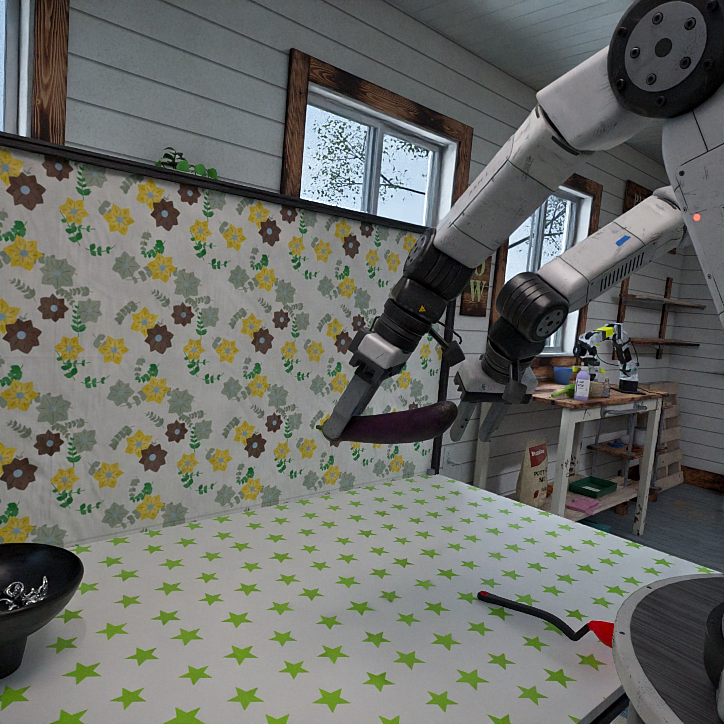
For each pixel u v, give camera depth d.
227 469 1.359
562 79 0.556
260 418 1.402
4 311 1.017
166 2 1.731
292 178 2.090
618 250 0.793
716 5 0.436
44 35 1.514
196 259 1.241
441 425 0.733
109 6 1.627
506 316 0.814
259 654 0.855
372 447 1.671
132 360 1.178
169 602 0.975
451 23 2.450
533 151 0.593
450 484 1.764
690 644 0.630
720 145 0.463
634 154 3.952
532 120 0.589
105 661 0.810
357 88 2.237
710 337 4.665
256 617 0.952
